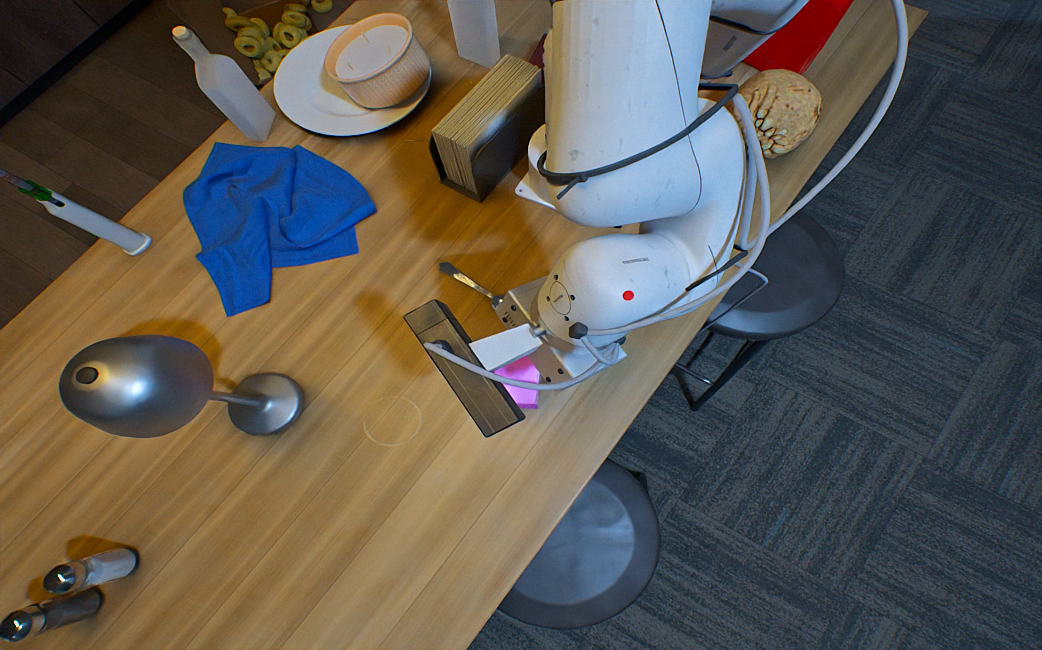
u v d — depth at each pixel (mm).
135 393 414
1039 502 1405
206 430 669
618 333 340
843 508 1430
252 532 629
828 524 1420
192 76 2019
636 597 826
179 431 671
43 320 729
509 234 727
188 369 451
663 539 1434
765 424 1509
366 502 631
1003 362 1520
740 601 1378
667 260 339
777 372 1551
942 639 1325
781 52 729
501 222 733
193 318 717
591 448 634
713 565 1407
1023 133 1737
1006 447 1451
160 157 1914
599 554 834
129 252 747
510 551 605
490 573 600
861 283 1617
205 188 761
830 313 1595
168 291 732
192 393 451
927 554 1384
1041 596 1340
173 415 444
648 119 263
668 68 251
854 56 781
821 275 951
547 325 386
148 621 606
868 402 1510
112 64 2060
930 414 1490
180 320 717
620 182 281
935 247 1637
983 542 1385
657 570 1412
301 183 770
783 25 360
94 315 727
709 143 288
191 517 638
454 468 637
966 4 1906
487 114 638
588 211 299
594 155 276
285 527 628
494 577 598
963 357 1532
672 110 265
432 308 386
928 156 1733
